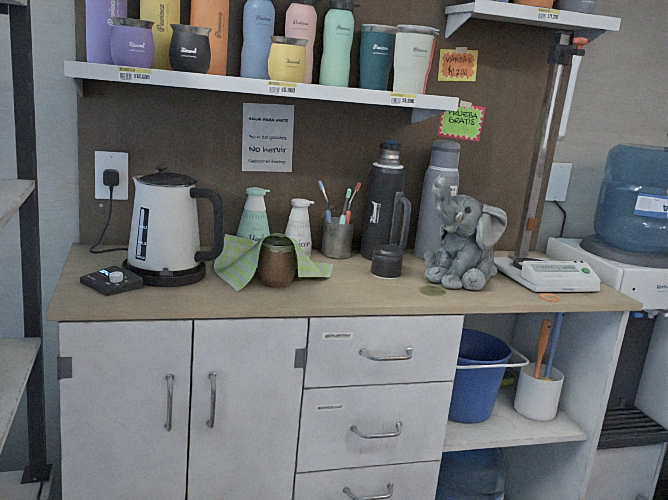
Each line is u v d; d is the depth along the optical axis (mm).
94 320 1194
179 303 1252
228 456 1349
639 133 1926
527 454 1930
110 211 1532
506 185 1840
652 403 1911
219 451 1339
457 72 1695
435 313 1386
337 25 1486
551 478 1818
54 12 1409
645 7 1806
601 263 1697
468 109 1735
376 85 1545
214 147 1578
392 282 1509
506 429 1646
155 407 1269
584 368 1687
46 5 1401
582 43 1510
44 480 1356
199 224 1625
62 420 1224
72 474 1263
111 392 1234
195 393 1284
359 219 1744
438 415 1471
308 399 1362
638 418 1943
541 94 1784
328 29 1496
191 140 1558
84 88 1459
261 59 1457
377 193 1615
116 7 1340
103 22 1337
